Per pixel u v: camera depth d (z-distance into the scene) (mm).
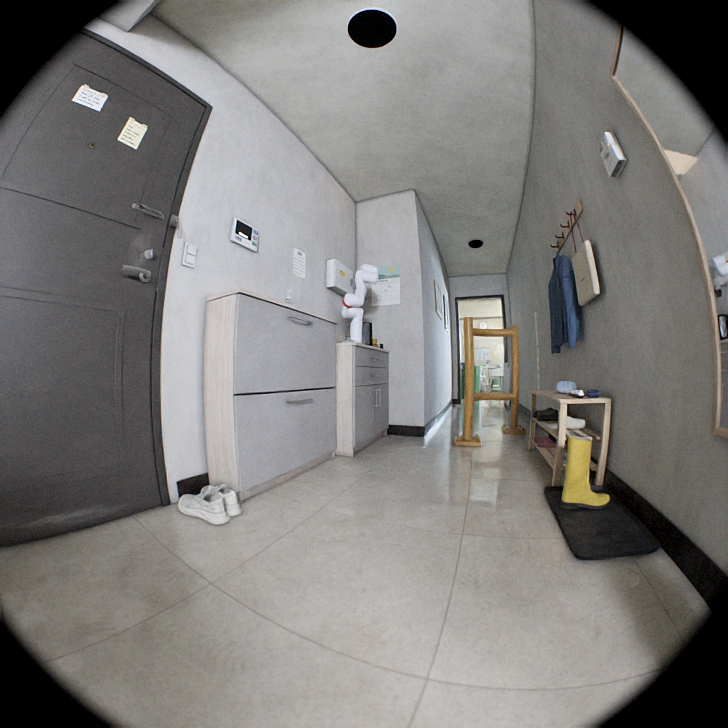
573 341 1373
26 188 380
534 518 859
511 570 596
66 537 518
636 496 659
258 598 533
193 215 1094
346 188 2580
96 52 333
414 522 962
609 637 246
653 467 595
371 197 2748
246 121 1294
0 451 379
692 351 430
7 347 429
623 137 498
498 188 2348
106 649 227
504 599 488
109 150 634
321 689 285
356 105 1486
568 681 194
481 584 565
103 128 570
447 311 4556
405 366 2579
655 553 413
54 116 353
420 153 1998
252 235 1447
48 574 329
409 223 2583
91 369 722
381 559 735
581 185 1007
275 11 665
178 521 848
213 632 389
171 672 248
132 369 879
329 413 1788
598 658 210
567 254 1480
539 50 706
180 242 1050
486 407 4428
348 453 1899
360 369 1984
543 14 424
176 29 598
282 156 1662
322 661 356
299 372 1500
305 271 1992
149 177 838
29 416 495
